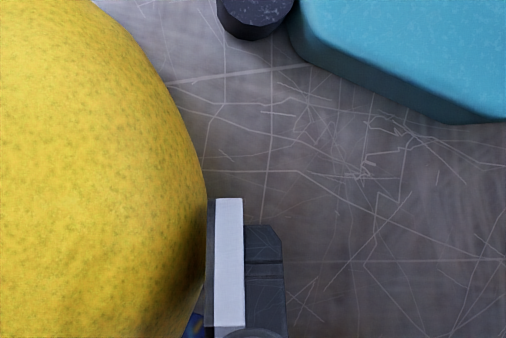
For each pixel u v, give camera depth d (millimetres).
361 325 243
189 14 239
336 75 241
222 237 179
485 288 244
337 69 227
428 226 243
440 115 227
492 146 243
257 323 167
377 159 242
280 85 240
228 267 173
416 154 242
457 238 243
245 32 217
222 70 240
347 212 242
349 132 241
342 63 214
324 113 241
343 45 198
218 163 240
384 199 242
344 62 211
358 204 242
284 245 241
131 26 238
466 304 244
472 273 244
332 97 241
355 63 206
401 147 242
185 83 239
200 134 240
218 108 240
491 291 244
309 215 241
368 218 242
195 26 239
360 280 242
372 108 242
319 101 241
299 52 232
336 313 242
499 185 244
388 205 242
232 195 240
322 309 242
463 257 243
